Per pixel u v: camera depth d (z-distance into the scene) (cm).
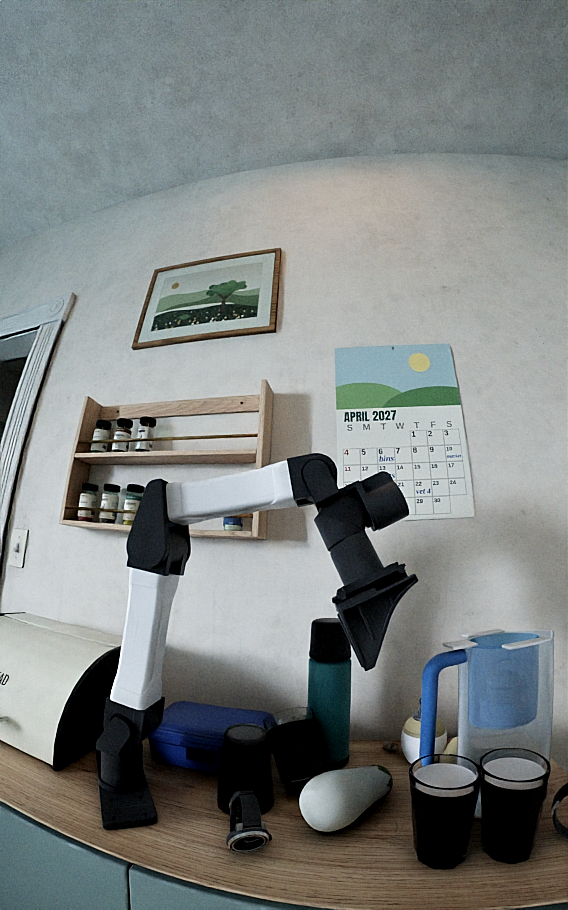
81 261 129.7
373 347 89.3
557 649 58.0
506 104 94.2
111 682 52.9
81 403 100.7
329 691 51.3
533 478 71.5
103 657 52.4
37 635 56.8
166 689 68.3
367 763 48.0
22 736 38.8
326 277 101.0
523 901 17.1
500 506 71.0
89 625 76.2
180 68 89.5
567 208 98.4
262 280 103.4
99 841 25.1
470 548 69.2
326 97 101.6
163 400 95.1
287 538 76.7
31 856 24.2
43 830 25.8
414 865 24.3
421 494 74.6
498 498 71.6
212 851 26.8
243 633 70.8
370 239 104.2
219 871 23.8
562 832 23.6
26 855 24.3
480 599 65.2
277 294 100.1
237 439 87.1
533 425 75.6
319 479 46.6
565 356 79.9
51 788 32.0
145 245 123.7
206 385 94.3
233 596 74.0
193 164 127.8
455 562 68.8
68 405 101.5
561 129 97.5
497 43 74.9
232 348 97.1
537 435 74.6
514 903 17.2
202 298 105.0
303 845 28.7
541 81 82.9
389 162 119.5
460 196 106.6
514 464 73.4
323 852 27.5
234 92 99.6
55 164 118.1
